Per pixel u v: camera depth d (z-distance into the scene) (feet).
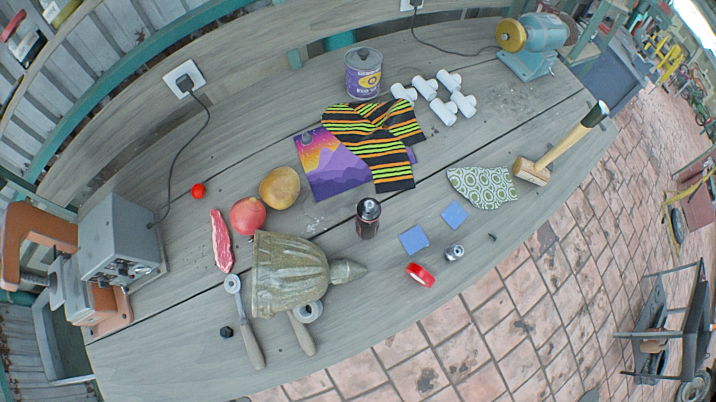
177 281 1.401
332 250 1.453
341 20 1.754
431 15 2.624
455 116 1.655
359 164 1.640
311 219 1.530
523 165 1.447
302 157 1.679
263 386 1.156
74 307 0.924
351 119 1.748
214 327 1.290
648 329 2.125
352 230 1.492
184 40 1.734
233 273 1.421
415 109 1.807
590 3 2.479
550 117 1.773
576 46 1.951
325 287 1.168
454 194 1.544
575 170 1.569
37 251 1.683
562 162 1.600
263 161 1.697
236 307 1.340
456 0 1.939
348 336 1.269
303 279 1.097
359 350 1.236
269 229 1.517
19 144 0.881
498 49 2.124
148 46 1.382
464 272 1.363
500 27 1.504
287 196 1.427
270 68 2.395
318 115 1.815
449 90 1.838
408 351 3.533
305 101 1.875
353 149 1.667
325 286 1.168
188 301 1.349
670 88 7.348
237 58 1.616
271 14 1.429
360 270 1.306
